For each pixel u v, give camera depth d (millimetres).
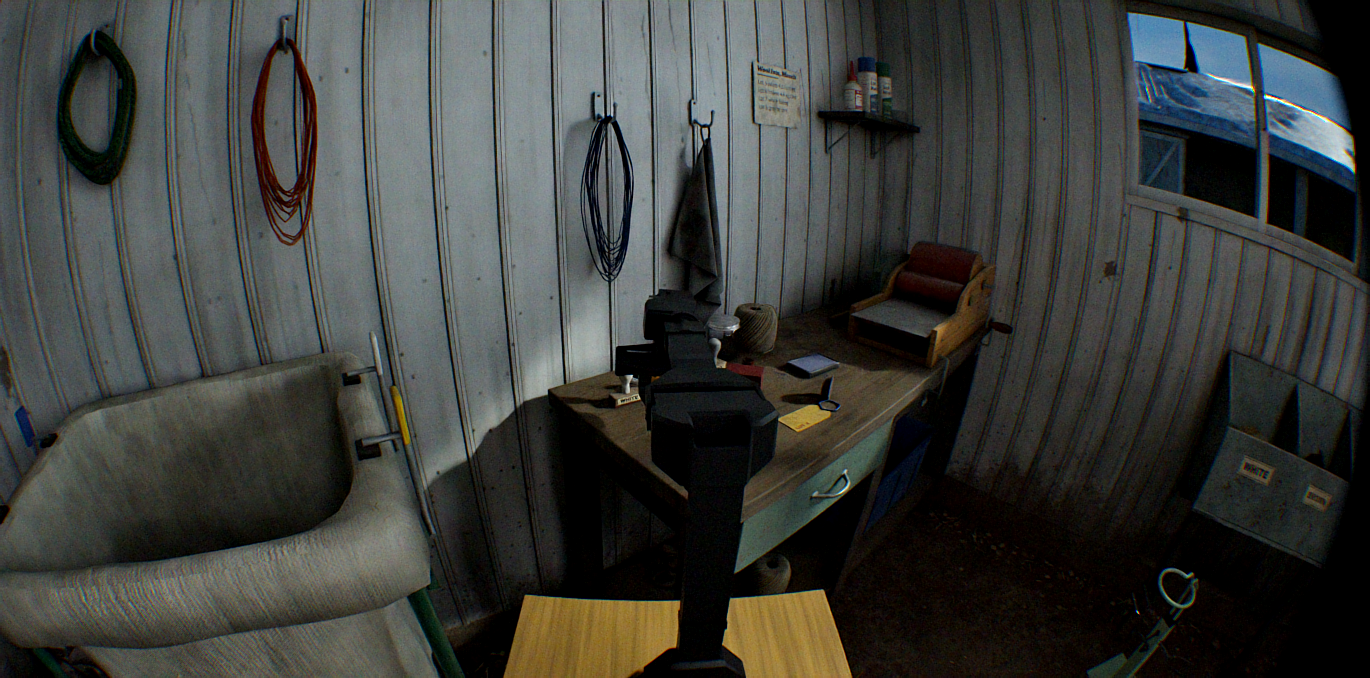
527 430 1048
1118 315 913
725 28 1077
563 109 915
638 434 830
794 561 1224
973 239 1355
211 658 275
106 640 176
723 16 1066
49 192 399
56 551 245
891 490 1286
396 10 691
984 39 1119
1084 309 1023
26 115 324
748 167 1224
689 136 1097
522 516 1096
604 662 548
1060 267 1085
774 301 1408
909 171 1516
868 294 1621
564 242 985
